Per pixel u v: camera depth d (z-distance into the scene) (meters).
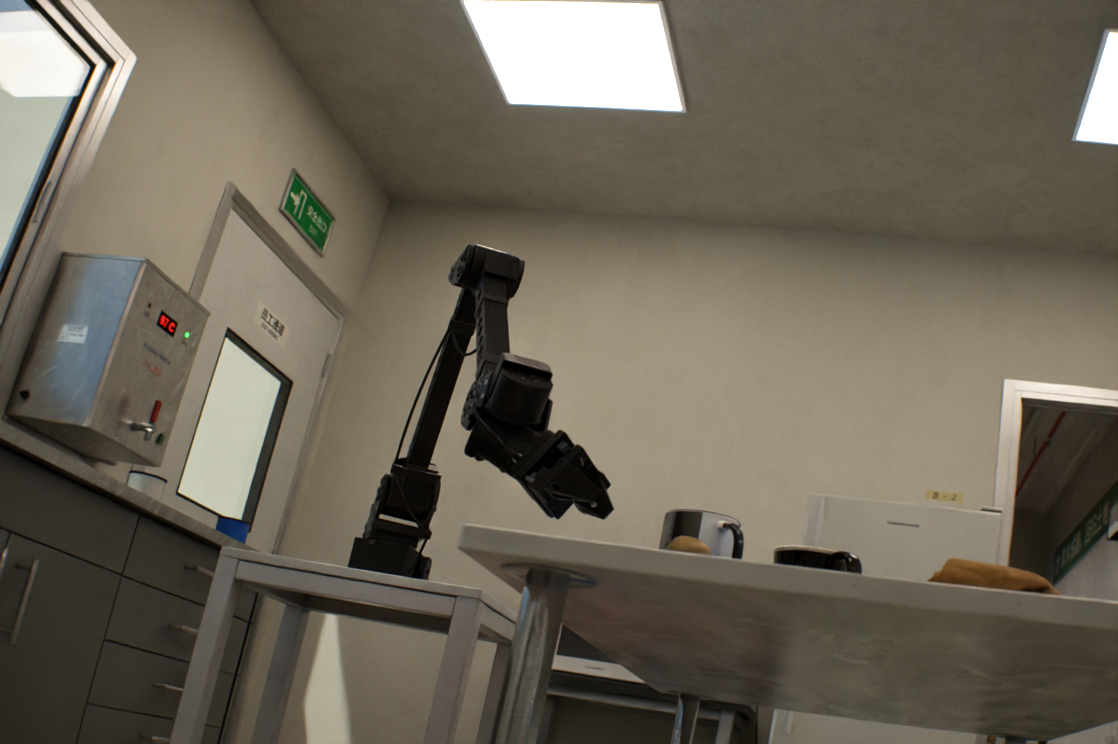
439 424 1.820
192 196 3.499
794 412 4.211
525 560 1.050
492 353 1.479
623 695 3.460
